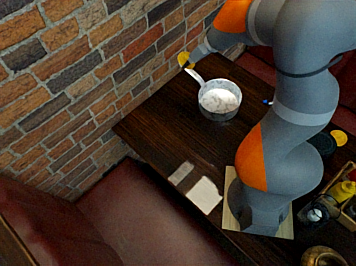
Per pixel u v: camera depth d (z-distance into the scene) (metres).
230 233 1.115
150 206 1.487
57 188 1.369
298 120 0.657
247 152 0.786
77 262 0.915
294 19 0.518
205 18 1.408
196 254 1.366
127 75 1.230
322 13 0.497
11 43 0.799
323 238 1.096
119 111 1.348
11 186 0.990
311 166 0.768
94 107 1.200
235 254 1.783
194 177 1.232
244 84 1.463
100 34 0.994
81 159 1.363
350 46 0.547
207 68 1.526
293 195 0.854
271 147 0.729
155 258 1.367
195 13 1.323
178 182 1.224
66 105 1.079
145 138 1.336
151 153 1.297
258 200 0.962
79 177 1.448
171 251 1.377
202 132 1.338
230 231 1.119
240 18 0.855
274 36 0.574
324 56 0.546
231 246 1.805
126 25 1.056
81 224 1.261
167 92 1.461
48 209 1.125
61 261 0.835
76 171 1.395
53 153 1.193
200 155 1.281
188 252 1.371
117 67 1.154
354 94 1.609
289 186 0.779
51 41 0.878
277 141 0.713
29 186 1.143
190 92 1.454
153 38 1.209
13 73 0.854
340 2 0.493
